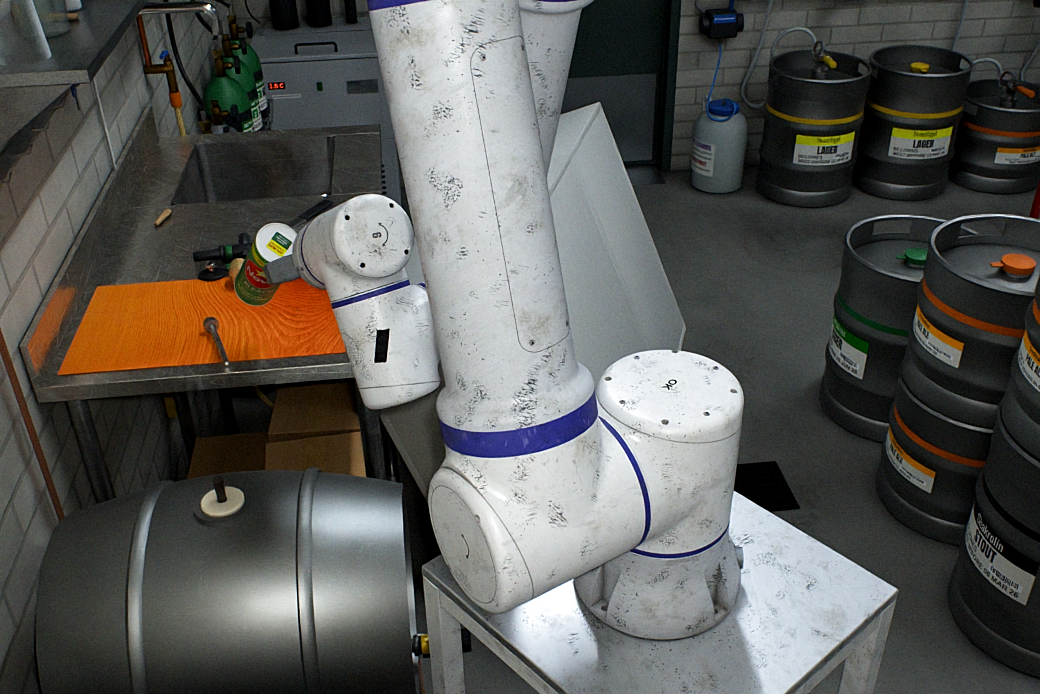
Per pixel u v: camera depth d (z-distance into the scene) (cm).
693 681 113.0
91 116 208.3
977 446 243.2
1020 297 221.3
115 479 205.0
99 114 213.9
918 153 419.1
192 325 180.6
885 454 270.9
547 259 94.9
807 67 433.5
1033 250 250.6
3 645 147.2
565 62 106.2
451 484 101.0
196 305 186.4
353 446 214.0
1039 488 205.3
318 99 373.4
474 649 234.5
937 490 254.8
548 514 99.2
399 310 124.5
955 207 424.4
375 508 148.0
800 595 123.4
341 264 120.1
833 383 300.5
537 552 98.7
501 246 91.8
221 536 140.5
